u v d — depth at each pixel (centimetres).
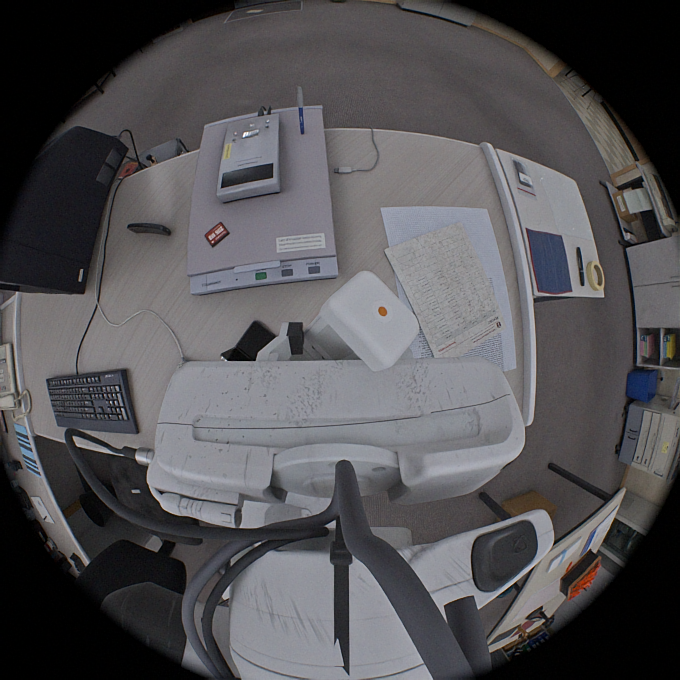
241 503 10.4
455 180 55.3
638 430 121.0
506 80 129.2
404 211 54.5
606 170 142.3
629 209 115.7
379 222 54.3
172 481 10.3
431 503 132.8
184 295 51.7
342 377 13.8
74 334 48.7
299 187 46.1
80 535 76.4
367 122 122.4
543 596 64.8
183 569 60.4
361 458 9.4
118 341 50.4
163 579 50.8
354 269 54.2
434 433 11.6
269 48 112.6
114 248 49.2
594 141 140.7
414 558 5.8
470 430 11.5
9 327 41.2
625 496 136.0
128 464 72.9
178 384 13.2
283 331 17.9
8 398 36.2
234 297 52.6
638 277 127.3
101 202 42.3
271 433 11.6
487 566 5.5
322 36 115.1
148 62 98.7
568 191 58.7
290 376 13.8
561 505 145.0
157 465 10.8
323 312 11.8
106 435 50.6
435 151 54.7
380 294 12.0
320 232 46.8
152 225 45.5
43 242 24.7
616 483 156.3
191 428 11.3
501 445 9.7
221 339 52.7
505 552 5.8
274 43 112.4
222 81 112.3
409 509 131.9
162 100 108.3
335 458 9.3
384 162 53.8
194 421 11.8
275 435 11.6
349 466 6.1
